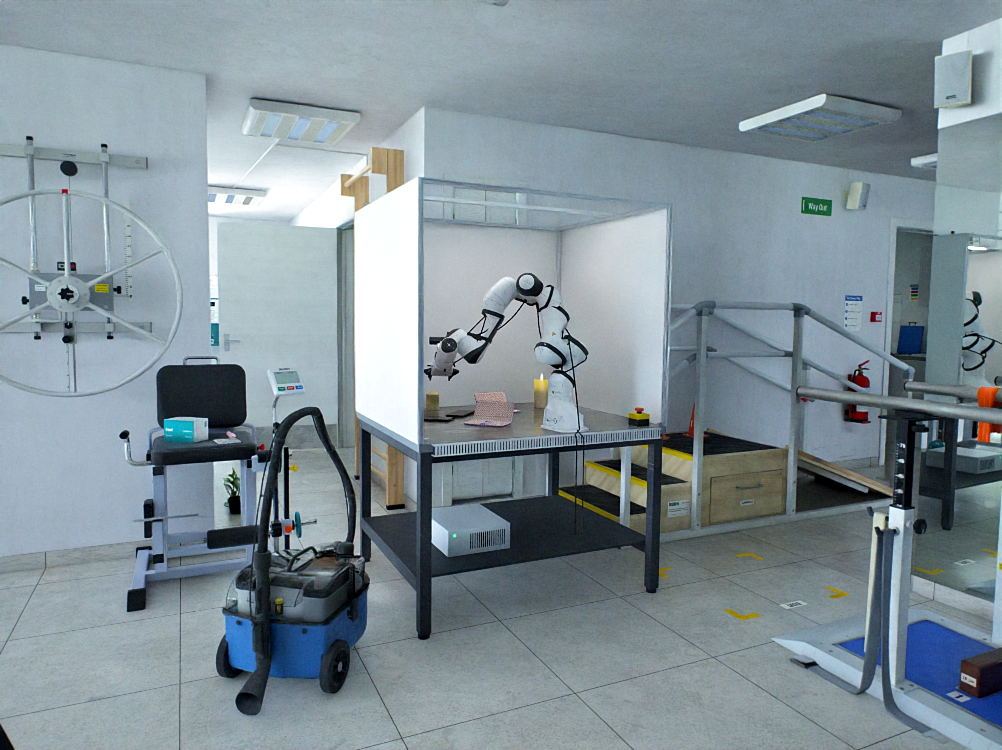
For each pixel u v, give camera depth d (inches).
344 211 236.61
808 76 136.09
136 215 127.74
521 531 128.41
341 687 90.93
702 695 89.96
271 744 78.71
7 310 127.08
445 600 119.16
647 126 172.73
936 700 85.11
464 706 86.81
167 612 113.16
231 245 236.11
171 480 140.95
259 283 239.97
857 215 221.65
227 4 107.26
